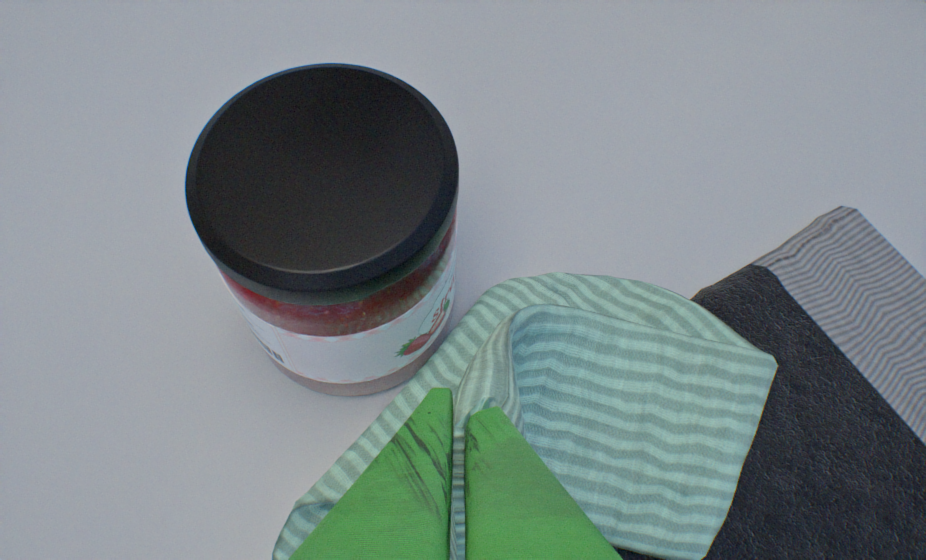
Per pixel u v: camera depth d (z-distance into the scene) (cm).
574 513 9.0
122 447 22.7
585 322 21.2
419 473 10.0
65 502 21.9
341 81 19.1
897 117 28.8
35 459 22.5
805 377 23.2
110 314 24.8
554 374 21.1
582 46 30.3
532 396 20.9
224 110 18.7
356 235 17.0
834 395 22.9
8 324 24.6
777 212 26.8
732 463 20.7
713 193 27.1
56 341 24.3
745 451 21.0
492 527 8.7
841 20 31.2
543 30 30.7
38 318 24.7
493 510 9.1
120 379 23.7
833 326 24.0
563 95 29.1
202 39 30.3
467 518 9.4
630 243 26.1
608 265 25.7
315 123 18.5
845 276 24.8
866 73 29.9
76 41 30.3
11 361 24.0
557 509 9.1
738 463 20.8
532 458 10.5
